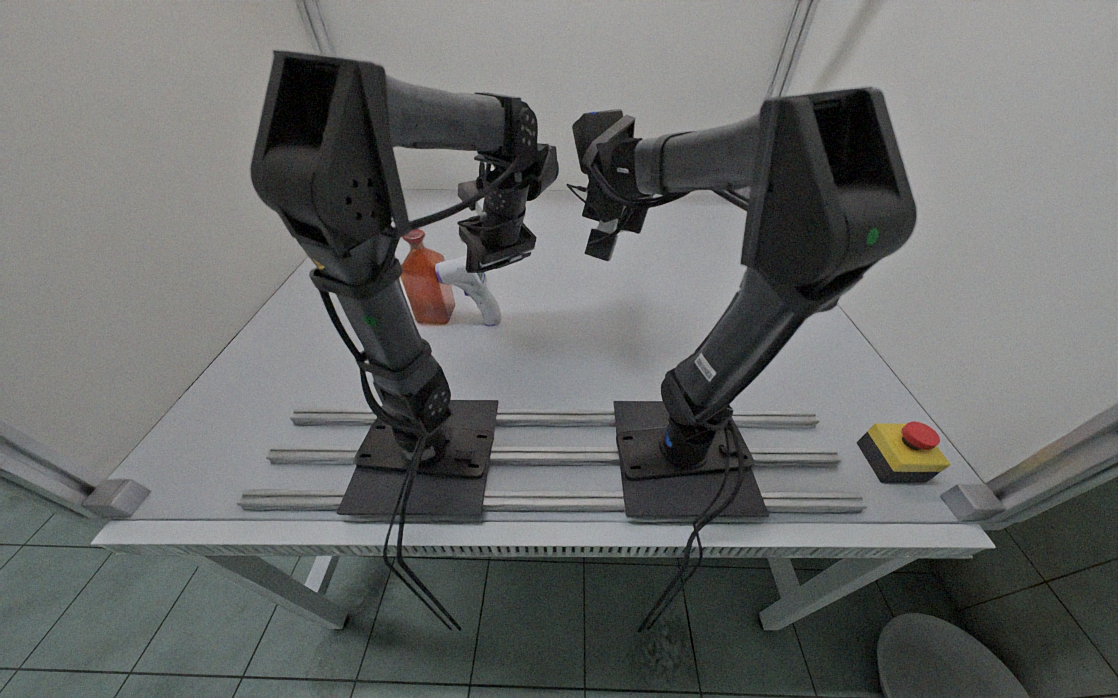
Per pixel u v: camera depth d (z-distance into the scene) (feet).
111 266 1.843
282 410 2.121
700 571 3.946
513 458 1.854
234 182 2.528
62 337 1.665
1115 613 2.642
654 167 1.290
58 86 1.645
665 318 2.715
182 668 3.363
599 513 1.734
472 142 1.341
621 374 2.334
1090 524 2.779
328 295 1.234
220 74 2.419
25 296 1.549
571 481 1.841
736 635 3.567
